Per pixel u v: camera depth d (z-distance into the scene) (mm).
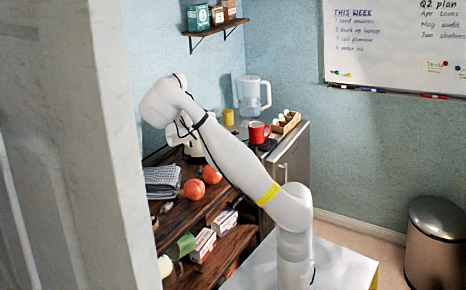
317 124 1993
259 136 1581
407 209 1692
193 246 1117
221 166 731
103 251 346
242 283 820
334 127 1926
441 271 1326
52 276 499
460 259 1303
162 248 981
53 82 349
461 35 1450
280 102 2137
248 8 2198
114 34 304
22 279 631
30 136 448
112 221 319
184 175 1379
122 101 310
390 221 1758
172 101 749
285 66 2084
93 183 329
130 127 317
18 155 485
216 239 1435
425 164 1616
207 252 1333
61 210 415
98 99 295
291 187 772
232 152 735
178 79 1026
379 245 1746
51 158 405
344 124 1885
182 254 1066
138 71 1507
